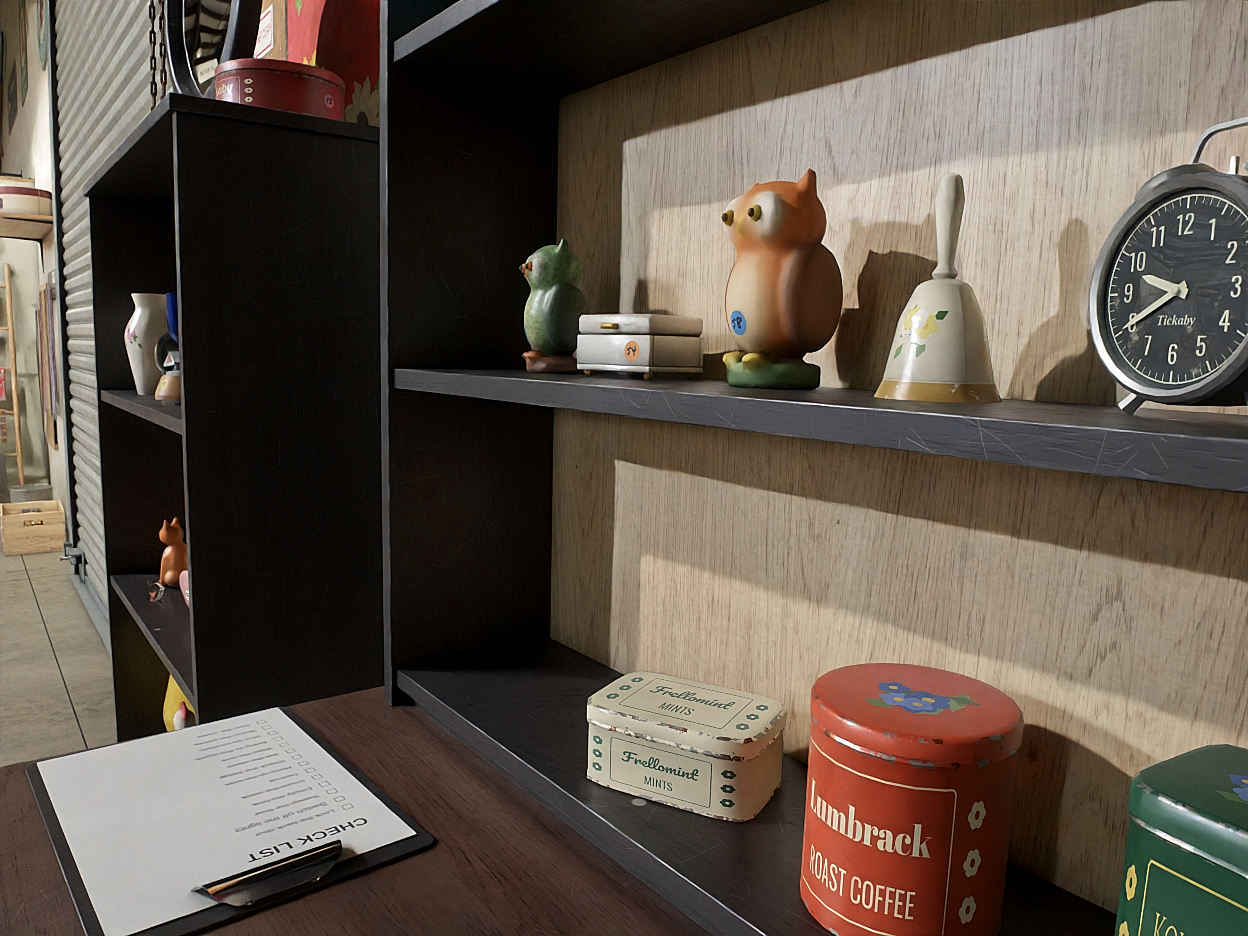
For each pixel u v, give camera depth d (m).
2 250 6.267
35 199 5.042
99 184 1.498
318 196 1.115
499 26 0.731
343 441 1.174
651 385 0.616
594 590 0.950
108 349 1.665
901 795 0.475
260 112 1.054
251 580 1.122
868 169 0.642
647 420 0.861
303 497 1.150
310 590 1.171
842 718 0.494
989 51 0.562
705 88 0.770
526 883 0.616
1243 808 0.380
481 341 0.926
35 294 6.426
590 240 0.917
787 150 0.701
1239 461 0.305
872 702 0.514
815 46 0.672
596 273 0.912
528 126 0.928
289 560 1.149
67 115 4.106
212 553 1.089
